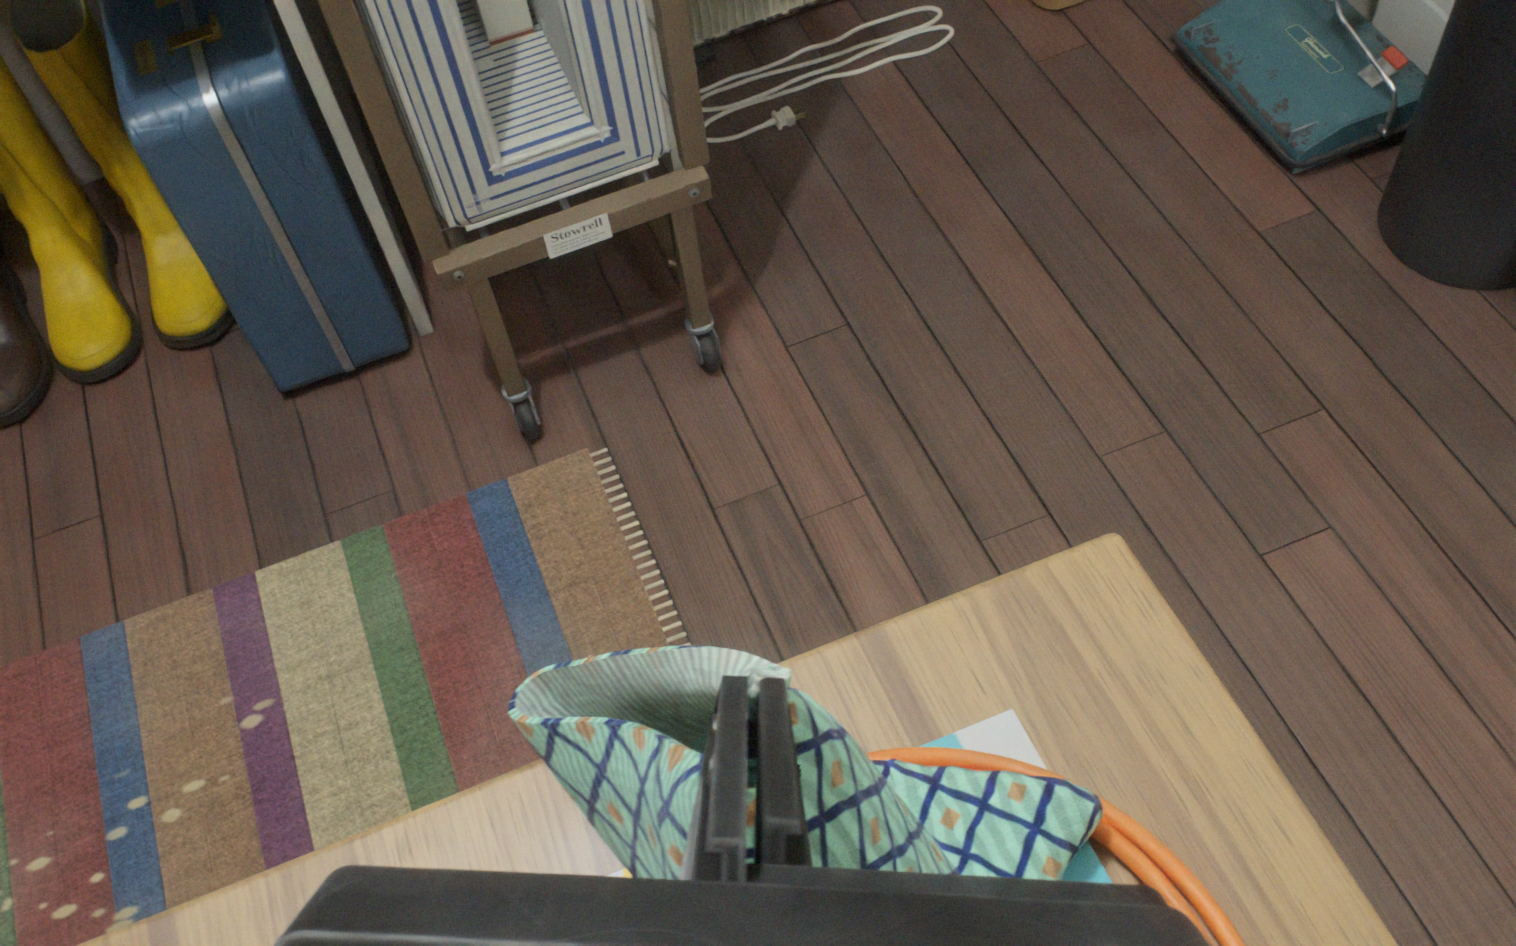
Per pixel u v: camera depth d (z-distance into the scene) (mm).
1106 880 381
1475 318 1599
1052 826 367
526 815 413
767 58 1994
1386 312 1617
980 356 1649
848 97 1929
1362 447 1520
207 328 1778
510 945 143
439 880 157
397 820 417
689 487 1590
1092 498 1521
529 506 1592
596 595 1515
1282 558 1455
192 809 1427
